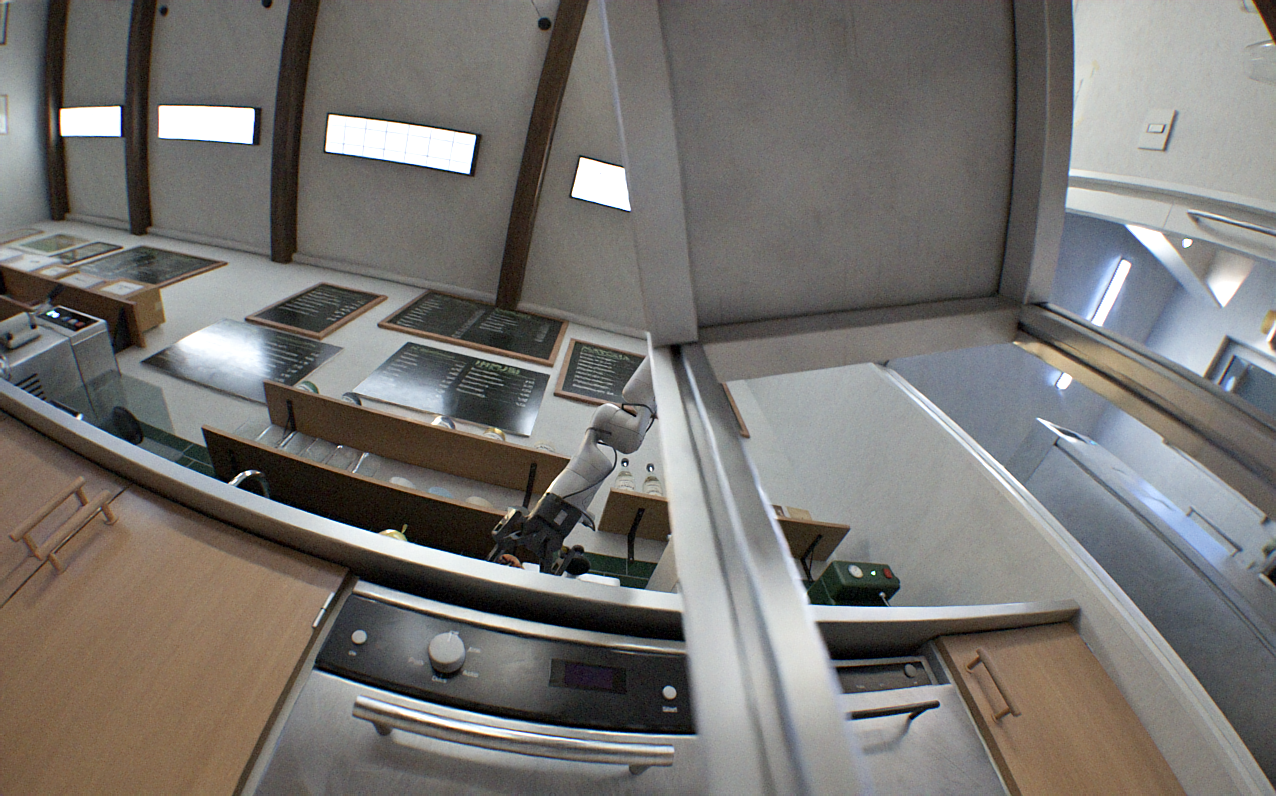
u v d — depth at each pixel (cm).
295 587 40.8
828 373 201.7
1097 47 68.4
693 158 28.9
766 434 241.5
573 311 318.5
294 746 26.0
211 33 196.7
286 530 43.8
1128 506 116.4
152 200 251.5
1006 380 267.0
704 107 27.2
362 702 28.3
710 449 21.1
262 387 150.6
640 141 25.1
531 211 268.5
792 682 9.8
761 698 10.2
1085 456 141.8
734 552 15.2
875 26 23.7
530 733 31.0
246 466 106.3
